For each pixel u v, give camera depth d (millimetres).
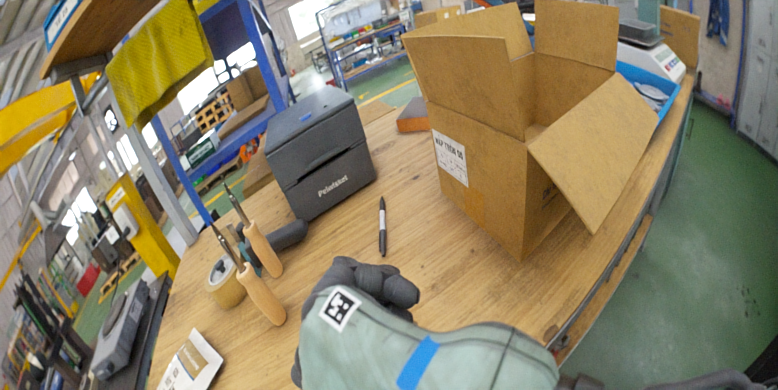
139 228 713
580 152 223
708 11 937
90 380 344
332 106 465
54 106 2079
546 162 219
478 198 356
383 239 415
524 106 493
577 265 280
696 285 670
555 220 328
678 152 800
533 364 72
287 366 302
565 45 374
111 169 5308
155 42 304
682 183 1083
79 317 2531
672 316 679
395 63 5734
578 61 361
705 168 1029
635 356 688
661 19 739
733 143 951
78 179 7313
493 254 341
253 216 636
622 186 202
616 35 274
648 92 463
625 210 300
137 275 2647
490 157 292
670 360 573
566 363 830
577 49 354
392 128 743
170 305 467
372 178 551
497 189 305
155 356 353
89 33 195
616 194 198
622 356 723
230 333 365
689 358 511
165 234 3303
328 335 100
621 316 835
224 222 676
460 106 306
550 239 323
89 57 246
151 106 373
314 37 12740
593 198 198
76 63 199
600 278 253
